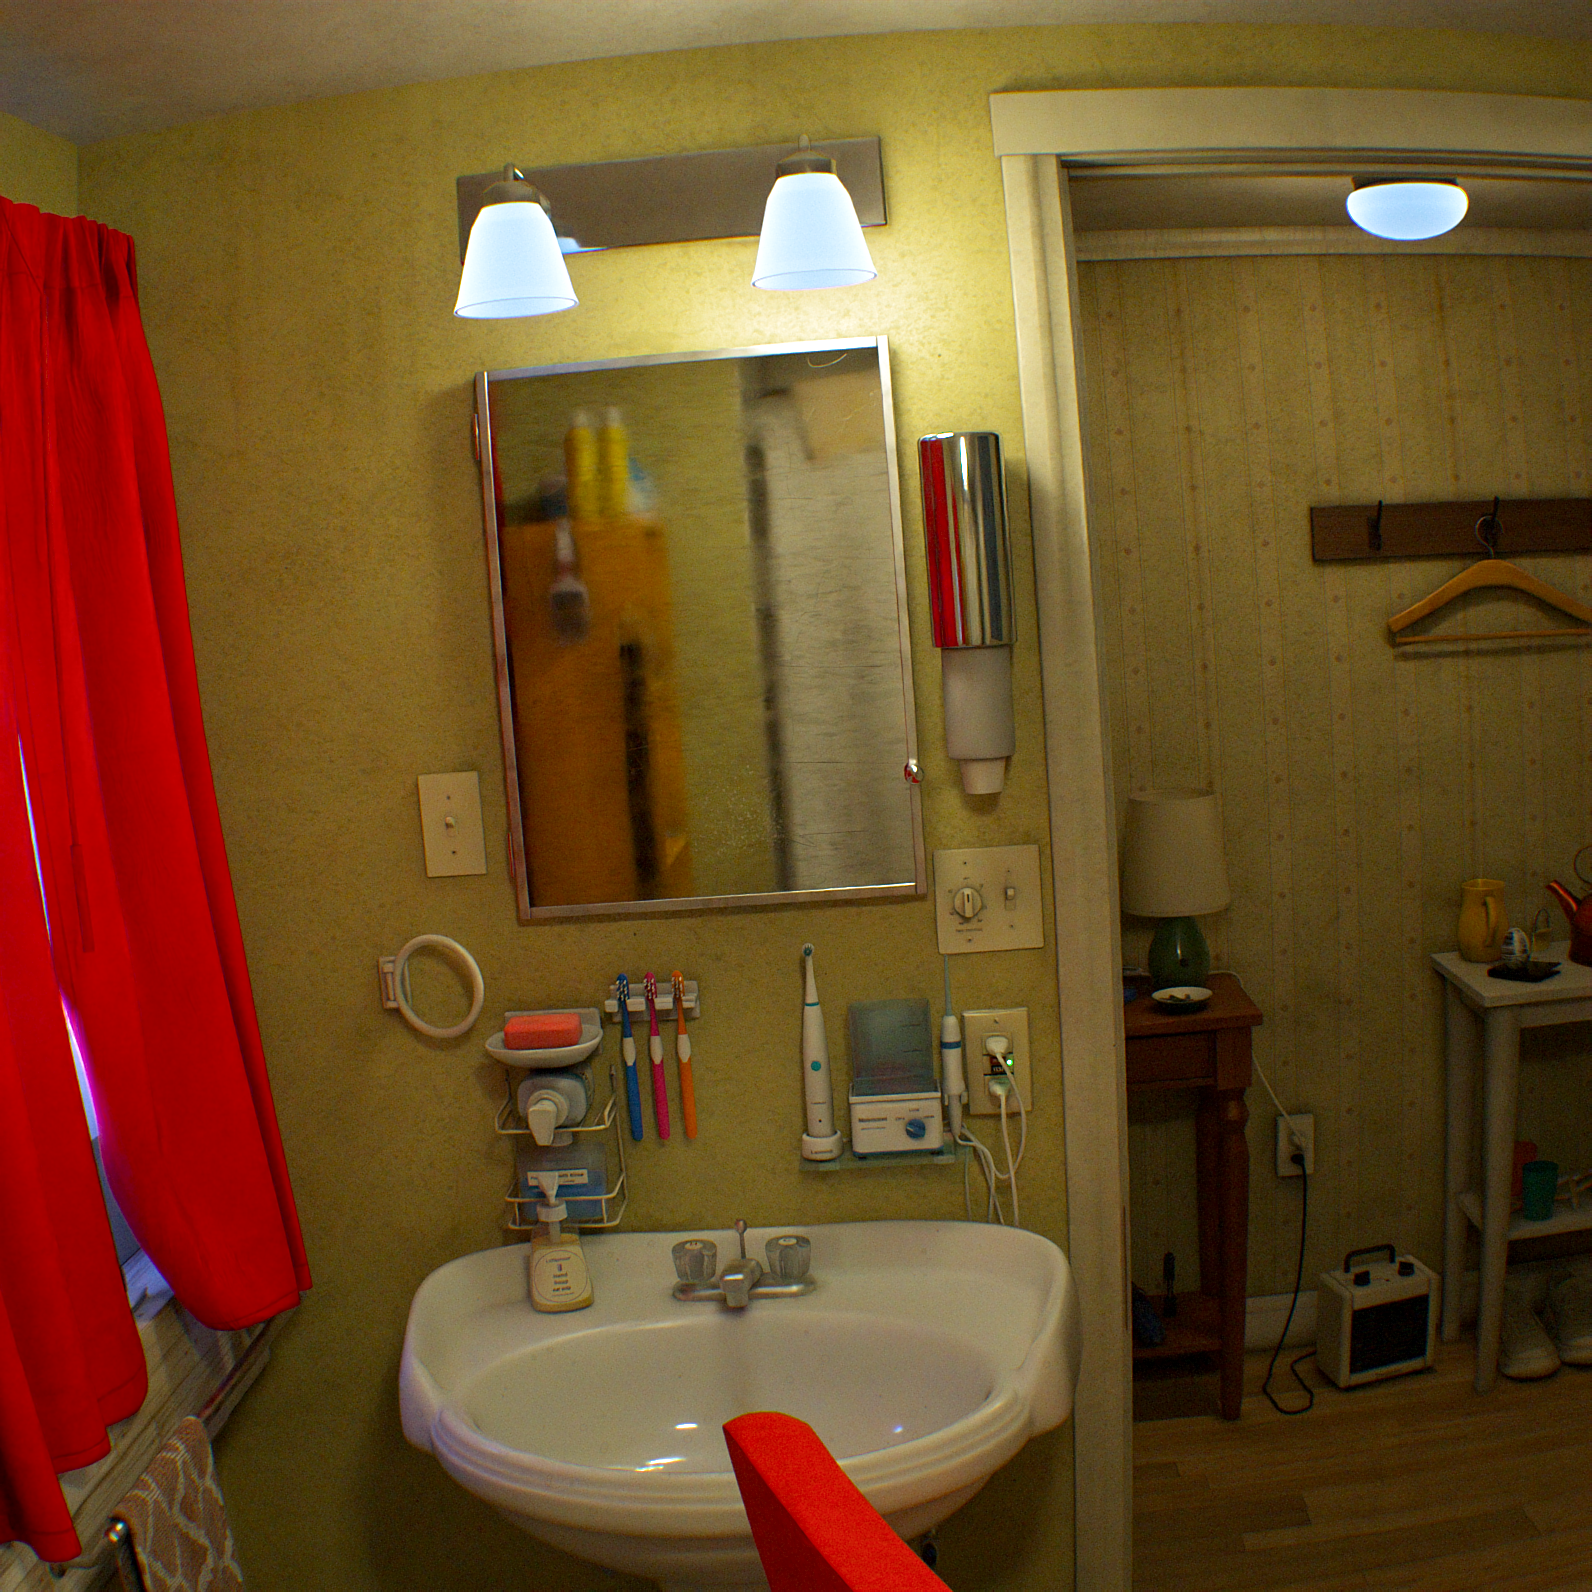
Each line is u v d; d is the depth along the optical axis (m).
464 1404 1.701
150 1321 1.738
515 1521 1.616
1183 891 3.159
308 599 1.964
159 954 1.781
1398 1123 3.428
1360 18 1.810
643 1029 2.006
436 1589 2.110
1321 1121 3.434
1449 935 3.379
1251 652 3.331
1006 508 1.857
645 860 1.957
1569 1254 3.447
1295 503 3.294
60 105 1.730
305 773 1.988
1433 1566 2.563
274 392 1.938
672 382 1.894
